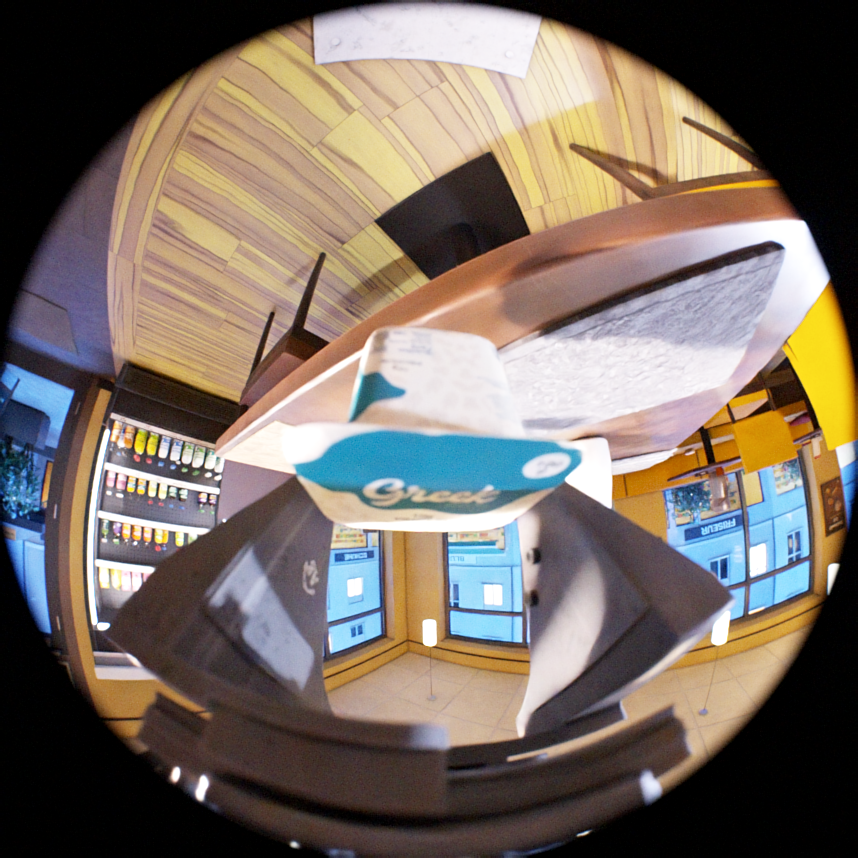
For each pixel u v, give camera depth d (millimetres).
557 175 445
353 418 53
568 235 78
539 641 60
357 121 324
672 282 71
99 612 560
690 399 184
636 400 182
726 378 130
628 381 153
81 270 327
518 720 60
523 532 81
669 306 83
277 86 181
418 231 661
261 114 238
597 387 164
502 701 1805
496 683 2182
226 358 1179
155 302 683
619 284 83
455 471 51
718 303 69
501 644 2710
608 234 67
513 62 162
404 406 55
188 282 665
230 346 1092
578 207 528
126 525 958
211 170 327
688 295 73
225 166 336
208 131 217
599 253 71
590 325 105
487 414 57
